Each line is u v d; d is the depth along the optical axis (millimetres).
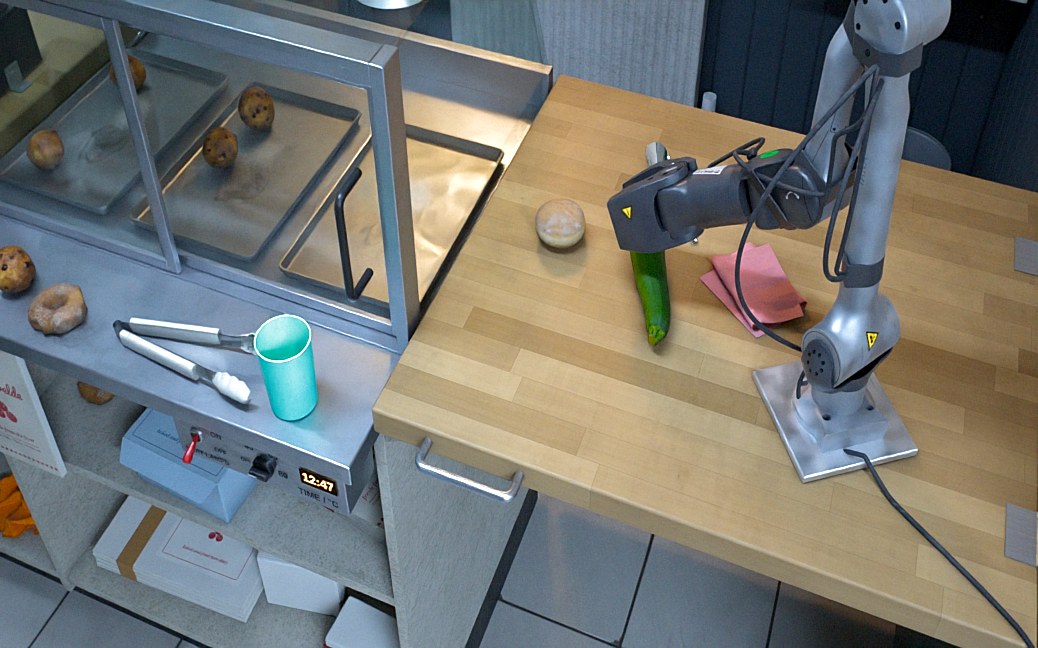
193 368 1377
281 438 1331
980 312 1426
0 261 1473
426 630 1761
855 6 1048
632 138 1689
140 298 1500
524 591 2232
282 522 1722
